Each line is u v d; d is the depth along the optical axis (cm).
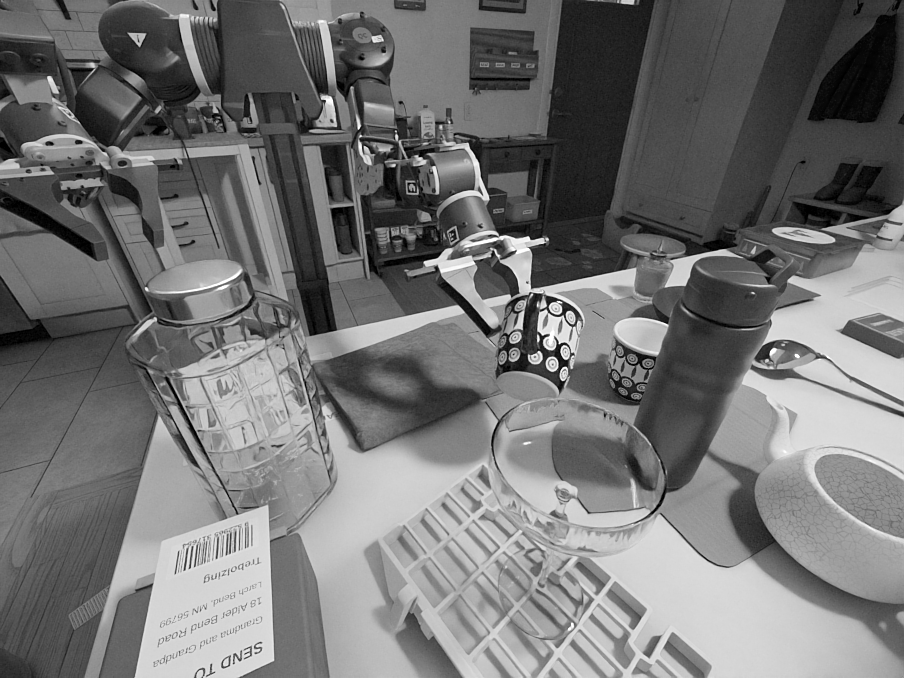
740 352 31.7
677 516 39.4
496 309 76.1
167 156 150.4
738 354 31.8
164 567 28.3
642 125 351.9
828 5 257.3
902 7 237.3
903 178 254.0
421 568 35.4
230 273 28.5
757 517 39.3
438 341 64.0
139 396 167.8
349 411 49.8
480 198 43.4
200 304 26.4
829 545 31.8
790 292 79.7
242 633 24.9
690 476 40.7
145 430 151.2
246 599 26.5
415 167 49.2
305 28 59.5
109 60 53.4
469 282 41.3
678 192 335.1
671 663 29.6
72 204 55.8
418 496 41.7
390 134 64.0
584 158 346.7
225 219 216.4
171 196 198.8
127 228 201.2
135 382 175.8
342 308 234.5
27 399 166.2
